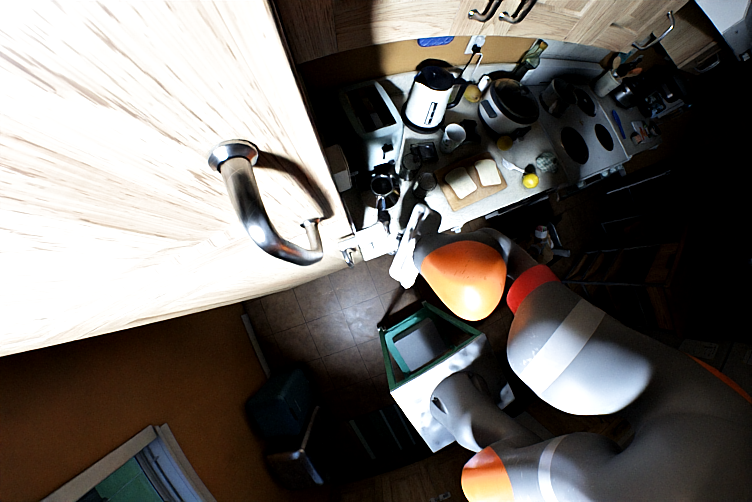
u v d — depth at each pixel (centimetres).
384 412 152.1
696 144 93.6
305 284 159.5
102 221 6.0
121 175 5.4
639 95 75.1
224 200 10.0
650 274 89.9
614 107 90.9
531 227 129.5
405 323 139.1
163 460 46.5
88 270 8.0
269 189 11.2
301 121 7.3
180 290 23.2
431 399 66.8
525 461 24.8
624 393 12.4
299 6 17.4
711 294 104.9
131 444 37.1
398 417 152.1
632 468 8.6
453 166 75.6
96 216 5.6
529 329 20.7
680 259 75.8
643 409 11.8
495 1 18.9
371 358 156.7
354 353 156.4
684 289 74.2
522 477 23.0
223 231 15.2
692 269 76.4
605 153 85.2
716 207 127.3
